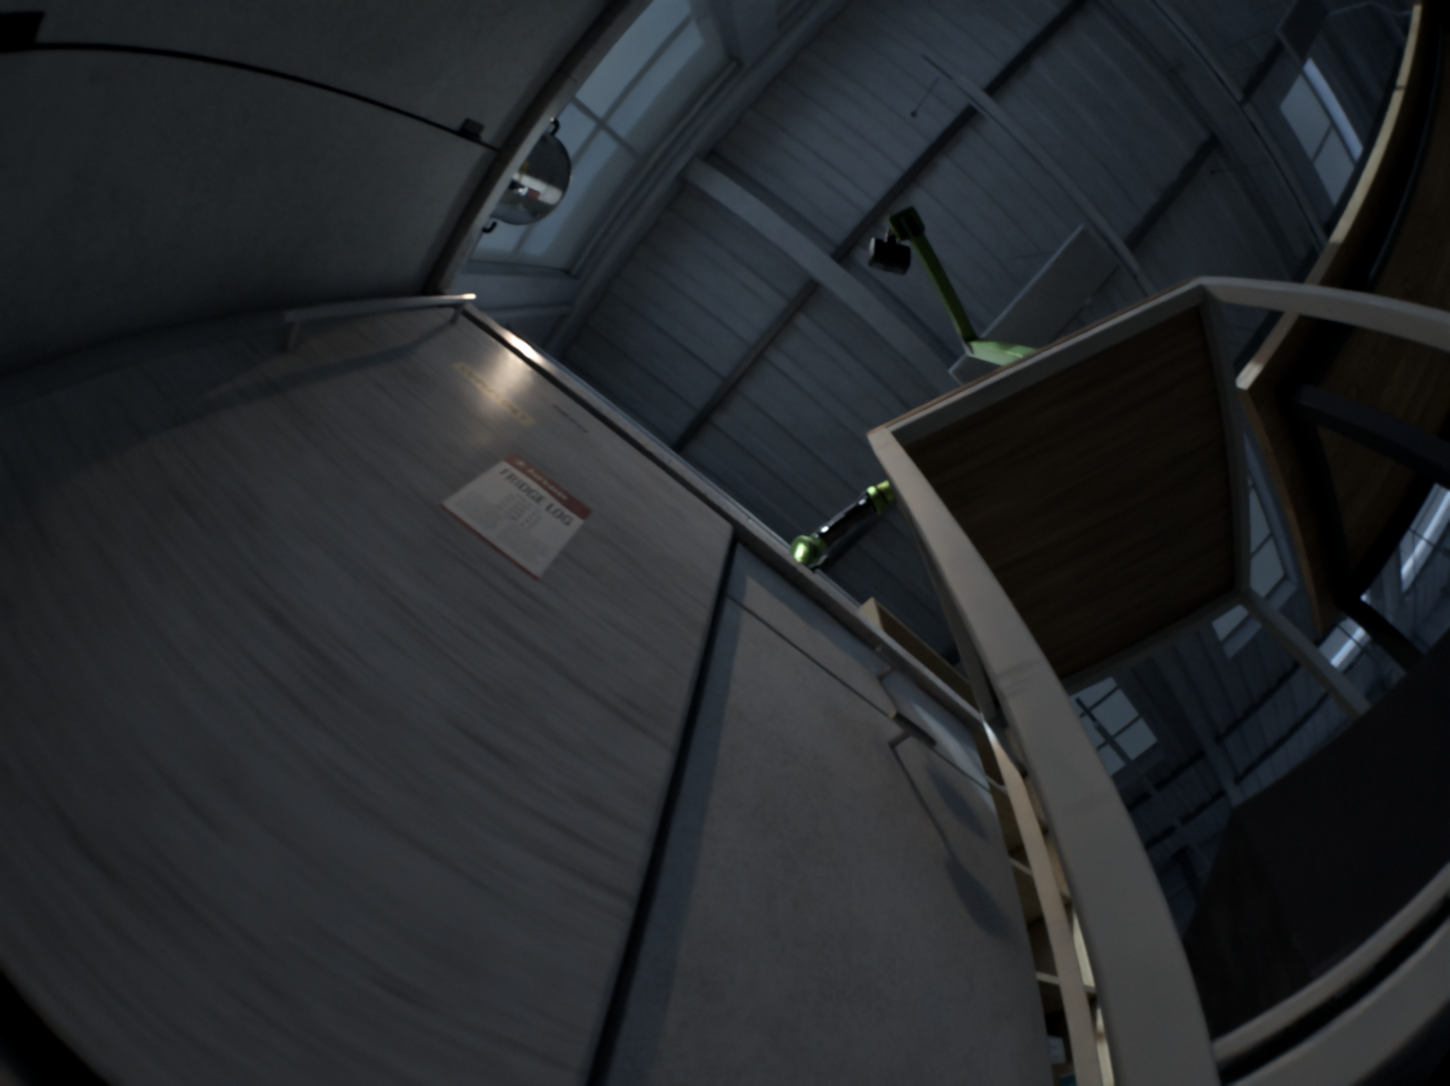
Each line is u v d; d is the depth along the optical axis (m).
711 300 3.273
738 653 0.574
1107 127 2.162
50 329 0.174
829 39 2.357
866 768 0.568
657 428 3.730
